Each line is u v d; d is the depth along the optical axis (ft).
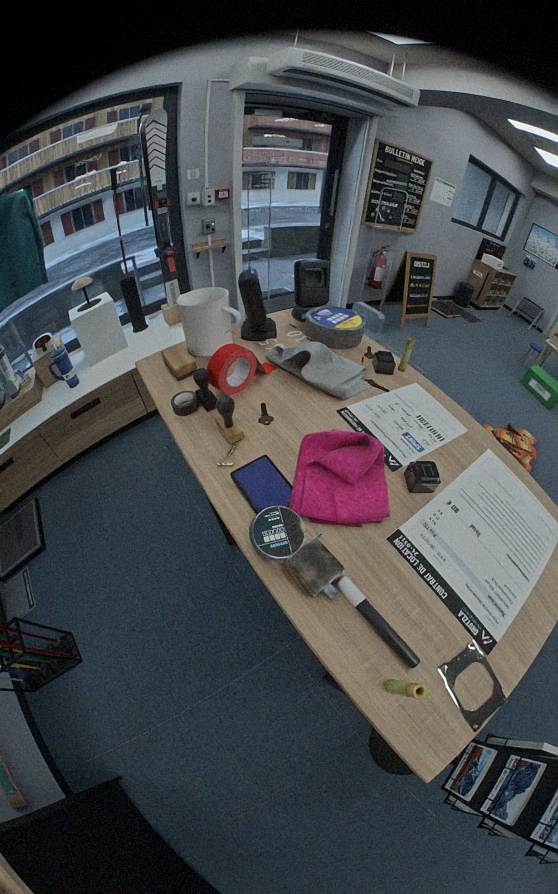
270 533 1.090
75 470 4.990
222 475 1.312
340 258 6.989
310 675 3.822
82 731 2.907
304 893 1.985
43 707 2.901
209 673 3.694
